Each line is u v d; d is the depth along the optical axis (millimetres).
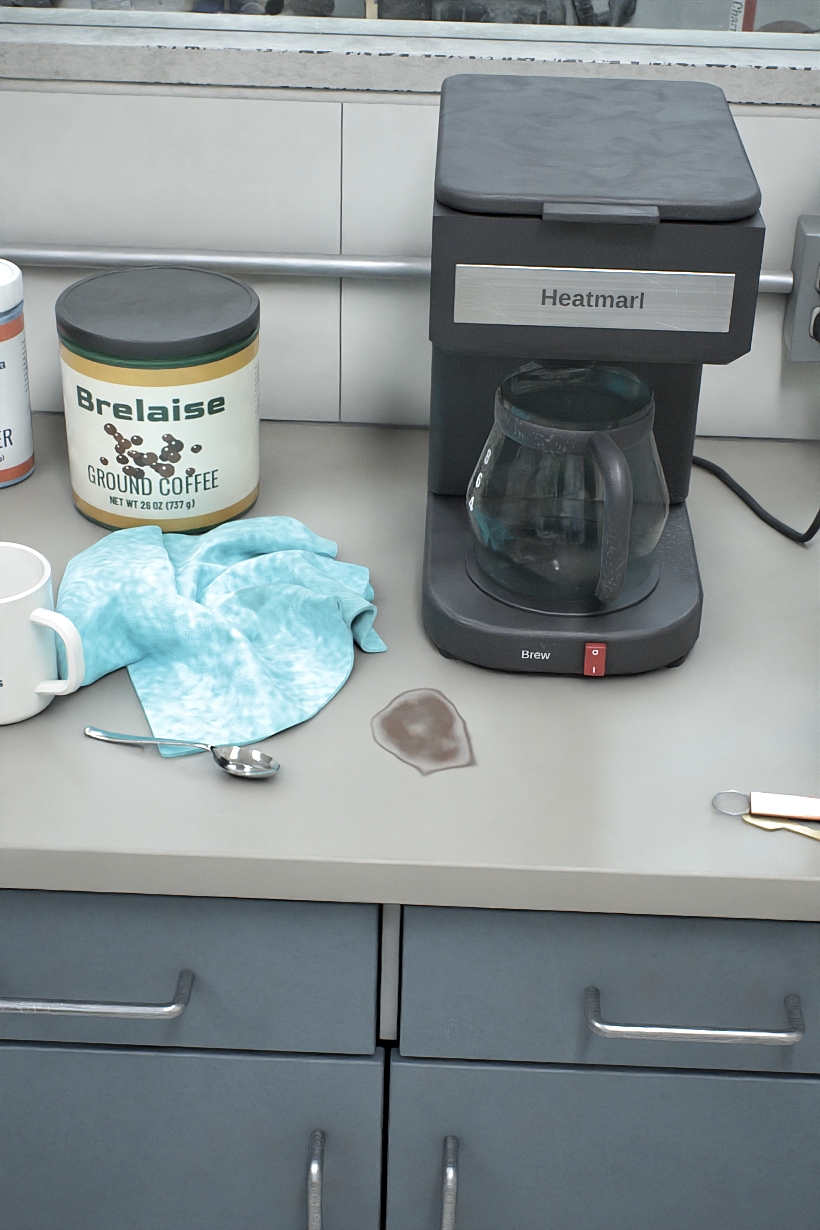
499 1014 1243
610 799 1209
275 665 1322
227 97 1531
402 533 1501
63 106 1535
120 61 1515
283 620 1359
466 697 1304
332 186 1562
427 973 1227
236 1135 1307
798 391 1641
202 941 1220
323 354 1638
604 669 1309
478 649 1319
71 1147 1318
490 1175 1319
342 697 1301
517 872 1151
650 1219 1336
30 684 1251
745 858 1161
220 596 1377
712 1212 1330
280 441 1636
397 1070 1271
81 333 1411
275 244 1589
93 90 1532
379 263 1570
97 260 1575
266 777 1220
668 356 1204
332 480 1576
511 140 1238
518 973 1225
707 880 1150
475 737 1264
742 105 1521
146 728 1263
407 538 1494
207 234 1586
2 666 1233
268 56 1509
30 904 1209
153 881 1164
